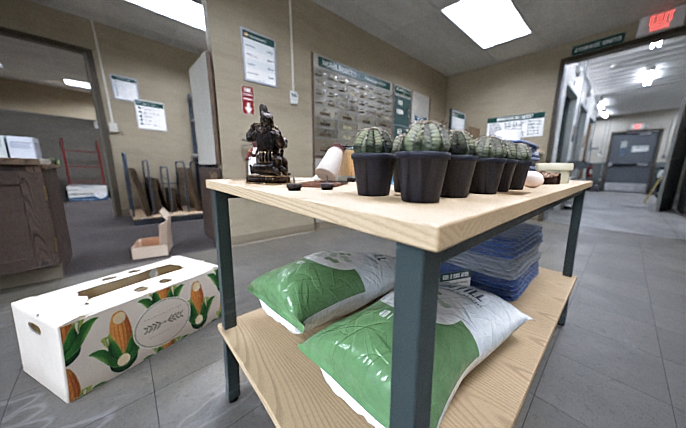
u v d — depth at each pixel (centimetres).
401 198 35.3
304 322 62.2
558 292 106.0
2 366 100.4
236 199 232.9
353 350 45.4
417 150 31.7
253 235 247.8
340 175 78.2
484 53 370.3
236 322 79.7
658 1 268.9
